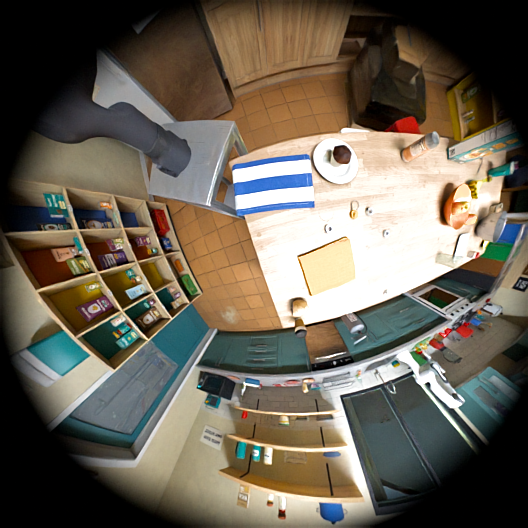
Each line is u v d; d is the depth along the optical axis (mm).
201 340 1722
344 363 885
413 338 707
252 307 1694
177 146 208
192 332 1613
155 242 995
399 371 721
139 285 773
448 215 211
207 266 1493
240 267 1449
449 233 267
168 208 1194
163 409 534
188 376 1019
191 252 1433
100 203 399
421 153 148
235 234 1292
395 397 1394
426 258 343
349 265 395
